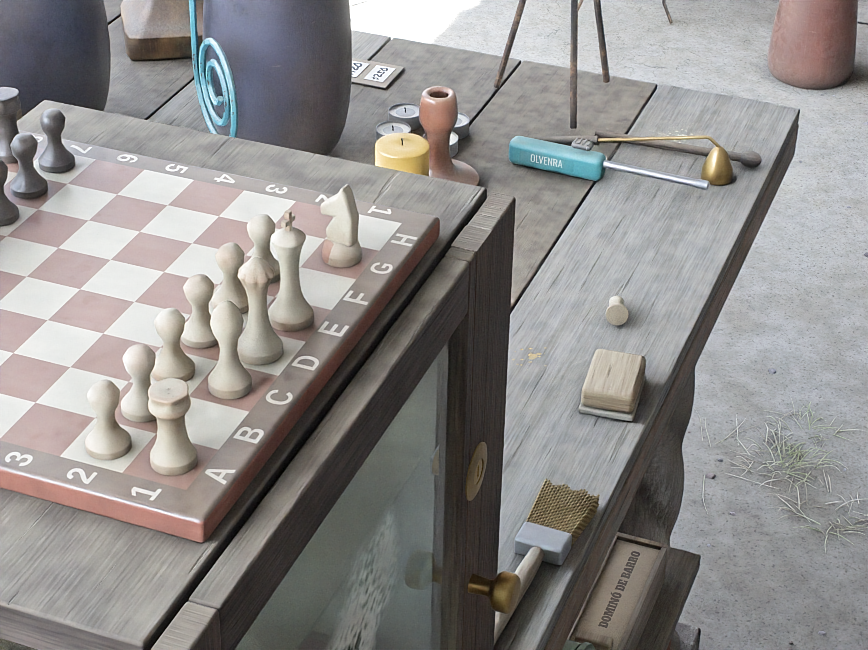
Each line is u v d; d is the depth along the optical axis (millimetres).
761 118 2051
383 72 2123
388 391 918
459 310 1007
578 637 1936
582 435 1542
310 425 874
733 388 3037
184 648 745
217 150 1105
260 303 877
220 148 1108
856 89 4011
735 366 3092
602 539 1470
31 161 1019
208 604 768
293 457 862
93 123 1133
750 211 1874
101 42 1920
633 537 2088
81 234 991
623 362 1588
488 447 1131
